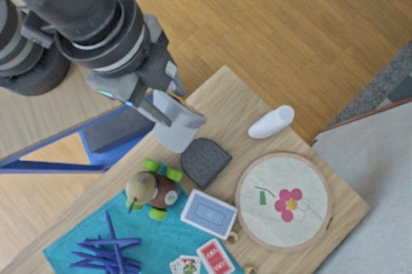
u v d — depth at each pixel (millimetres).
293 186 407
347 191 414
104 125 949
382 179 481
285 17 1304
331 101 1230
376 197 450
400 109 681
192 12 1306
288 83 1244
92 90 499
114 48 153
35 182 1160
